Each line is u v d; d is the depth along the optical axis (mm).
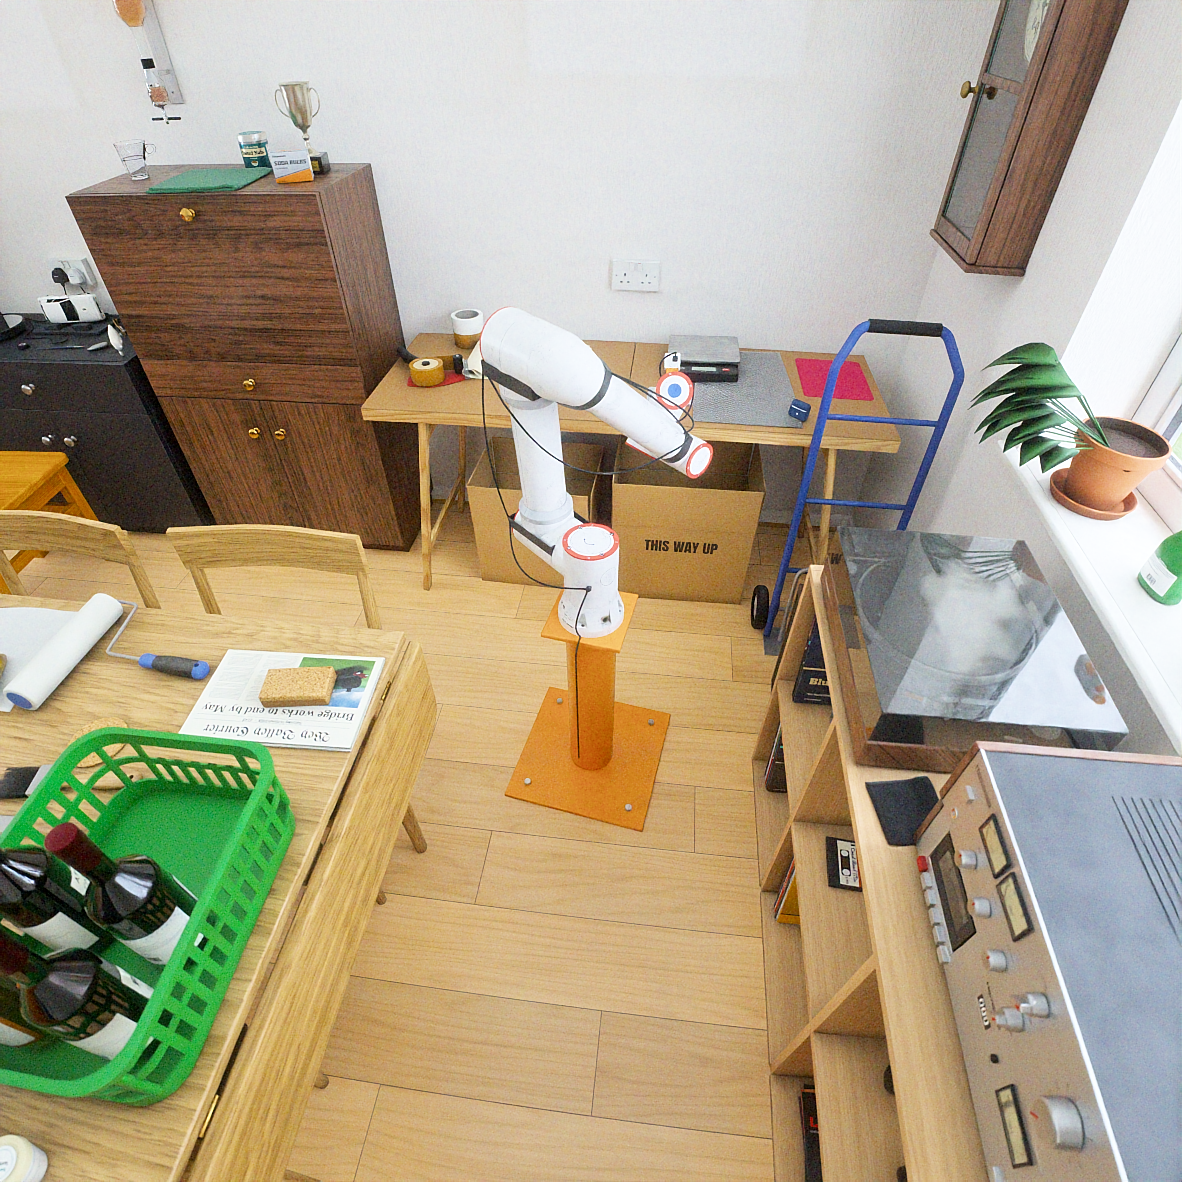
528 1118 1268
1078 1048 533
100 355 2085
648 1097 1295
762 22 1602
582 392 1068
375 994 1429
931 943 828
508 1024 1390
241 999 770
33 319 2317
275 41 1734
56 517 1389
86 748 865
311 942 875
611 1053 1351
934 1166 663
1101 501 1210
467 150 1877
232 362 1995
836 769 1191
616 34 1653
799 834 1313
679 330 2174
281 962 825
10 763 1000
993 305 1553
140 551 2533
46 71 1826
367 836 1044
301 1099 869
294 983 834
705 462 1393
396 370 2030
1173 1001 555
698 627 2247
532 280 2115
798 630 1479
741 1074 1323
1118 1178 469
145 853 893
